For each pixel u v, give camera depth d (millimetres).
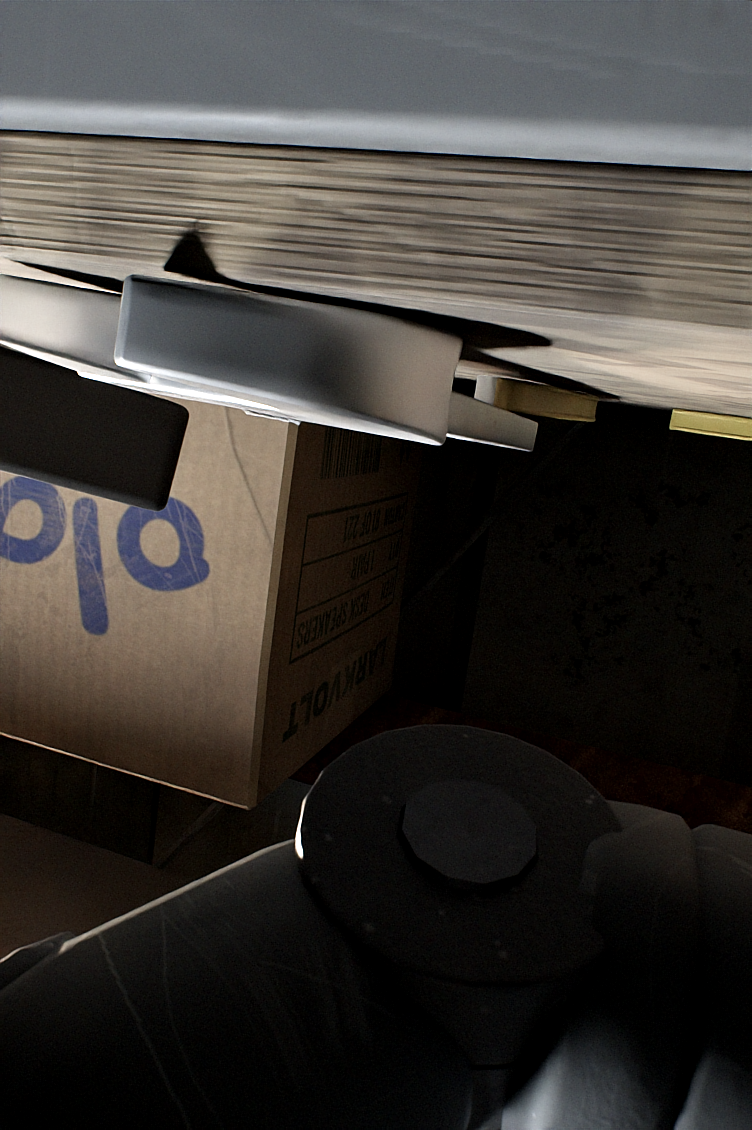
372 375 92
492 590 831
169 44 82
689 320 74
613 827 52
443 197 79
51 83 86
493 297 79
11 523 433
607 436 781
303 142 82
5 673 448
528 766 55
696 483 766
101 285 122
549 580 816
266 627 403
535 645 826
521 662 830
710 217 72
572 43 70
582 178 75
